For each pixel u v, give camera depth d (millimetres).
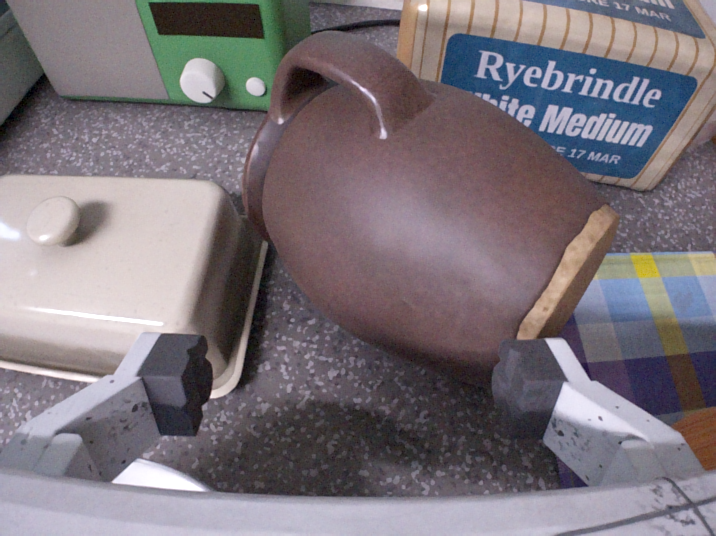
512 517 53
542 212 140
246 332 227
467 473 205
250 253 255
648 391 223
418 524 52
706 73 210
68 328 182
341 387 227
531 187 143
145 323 177
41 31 279
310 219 166
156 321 178
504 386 102
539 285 136
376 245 151
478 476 204
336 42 160
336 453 209
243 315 237
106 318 178
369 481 203
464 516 53
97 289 183
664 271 263
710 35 210
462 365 158
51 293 182
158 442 209
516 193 142
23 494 51
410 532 51
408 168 148
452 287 144
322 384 227
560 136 264
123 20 269
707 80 213
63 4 260
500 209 140
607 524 51
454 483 203
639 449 70
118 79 312
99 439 79
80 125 328
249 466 205
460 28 219
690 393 222
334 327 244
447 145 149
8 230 199
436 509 55
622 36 207
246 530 50
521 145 153
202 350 100
